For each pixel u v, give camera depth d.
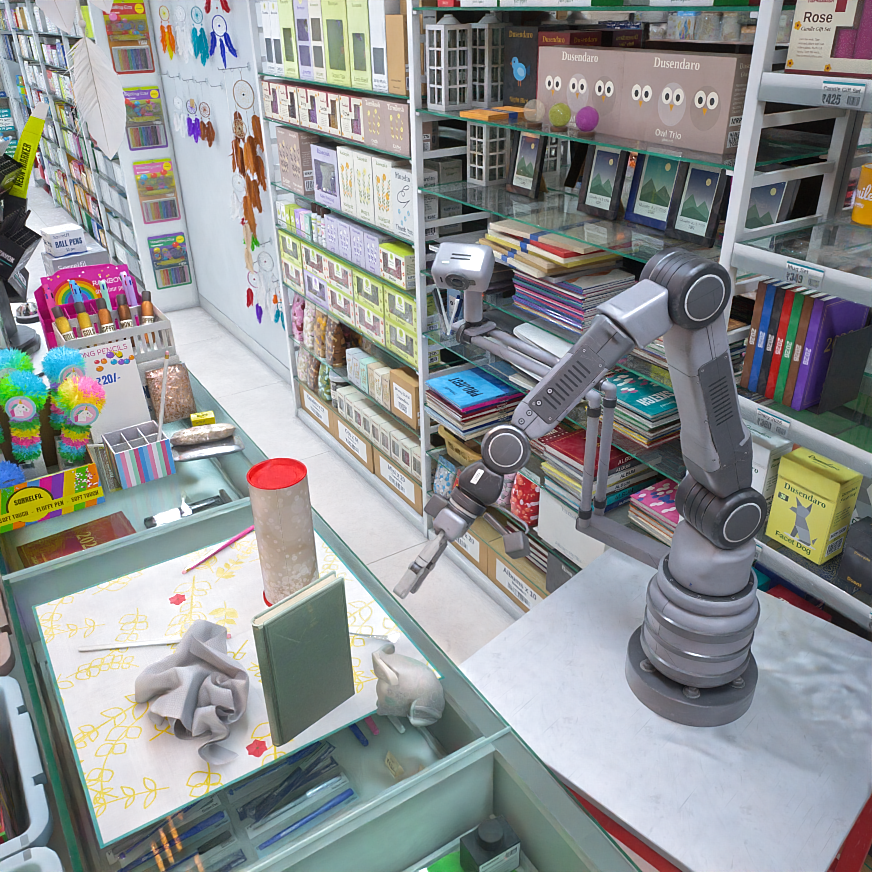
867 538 1.395
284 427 3.678
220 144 3.980
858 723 1.217
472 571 2.672
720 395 0.994
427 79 2.150
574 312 1.928
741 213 1.409
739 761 1.161
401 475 2.998
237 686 1.052
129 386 1.769
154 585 1.326
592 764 1.160
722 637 1.150
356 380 3.074
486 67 2.127
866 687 1.280
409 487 2.968
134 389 1.776
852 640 1.373
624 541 1.311
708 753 1.174
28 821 1.029
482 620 2.518
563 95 1.805
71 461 1.549
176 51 4.161
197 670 1.058
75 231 2.457
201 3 3.665
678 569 1.168
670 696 1.211
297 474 1.203
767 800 1.104
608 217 1.910
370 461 3.201
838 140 1.491
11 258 2.046
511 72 2.082
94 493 1.533
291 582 1.237
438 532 0.932
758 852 1.037
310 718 1.058
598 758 1.169
